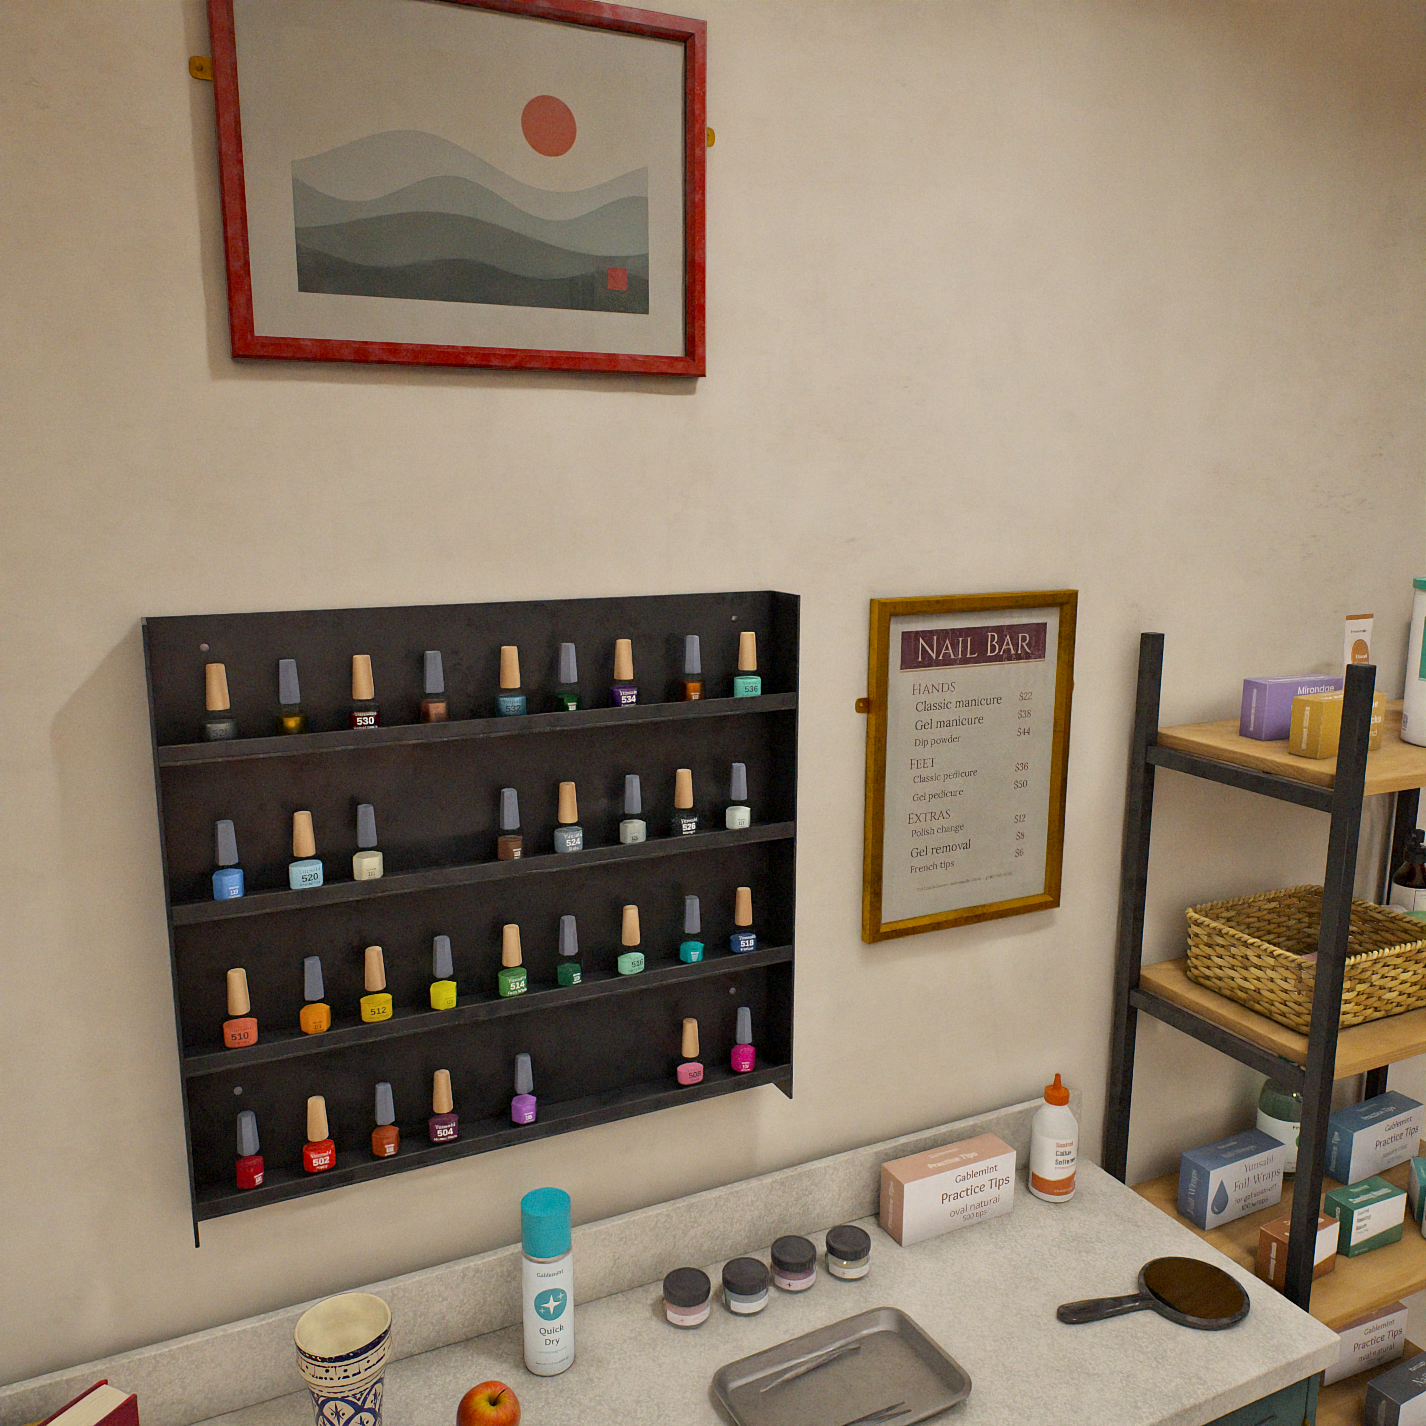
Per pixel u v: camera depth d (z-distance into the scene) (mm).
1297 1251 1432
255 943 1160
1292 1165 1758
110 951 1110
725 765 1352
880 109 1306
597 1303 1365
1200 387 1573
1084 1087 1698
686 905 1326
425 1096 1262
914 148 1332
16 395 1005
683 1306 1316
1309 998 1460
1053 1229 1501
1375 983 1494
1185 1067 1784
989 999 1592
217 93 1015
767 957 1350
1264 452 1643
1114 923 1670
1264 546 1674
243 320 1052
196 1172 1172
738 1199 1433
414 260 1116
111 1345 1170
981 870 1539
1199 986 1615
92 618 1057
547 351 1177
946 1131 1559
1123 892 1642
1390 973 1500
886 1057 1532
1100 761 1607
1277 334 1617
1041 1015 1639
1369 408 1719
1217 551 1636
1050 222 1427
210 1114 1168
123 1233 1157
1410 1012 1537
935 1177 1468
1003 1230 1498
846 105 1288
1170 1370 1264
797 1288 1377
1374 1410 1725
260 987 1169
